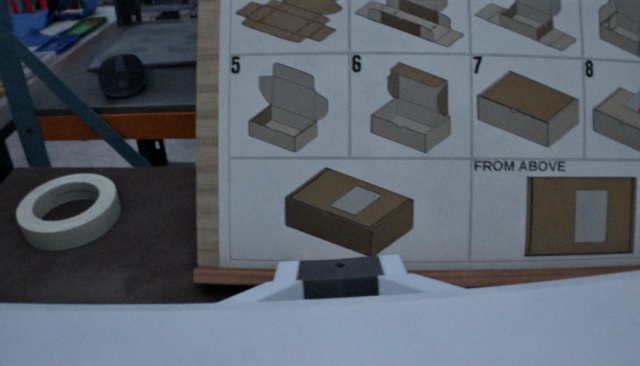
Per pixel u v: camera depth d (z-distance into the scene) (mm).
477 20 416
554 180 416
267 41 429
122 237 509
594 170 413
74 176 569
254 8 429
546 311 64
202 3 433
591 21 409
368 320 67
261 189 434
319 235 432
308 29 426
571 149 414
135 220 534
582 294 68
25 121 662
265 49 430
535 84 414
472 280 411
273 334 65
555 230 417
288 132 431
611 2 406
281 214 434
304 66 428
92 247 496
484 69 417
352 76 425
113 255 485
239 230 437
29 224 491
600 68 410
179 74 733
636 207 411
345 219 430
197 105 436
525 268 420
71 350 62
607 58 409
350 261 121
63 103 665
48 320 71
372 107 425
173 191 579
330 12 425
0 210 556
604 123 411
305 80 428
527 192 418
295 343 62
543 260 419
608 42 408
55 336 66
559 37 411
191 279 455
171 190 581
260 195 434
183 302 431
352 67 425
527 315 64
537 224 418
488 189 421
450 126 421
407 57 421
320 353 59
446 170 423
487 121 419
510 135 418
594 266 416
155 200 565
